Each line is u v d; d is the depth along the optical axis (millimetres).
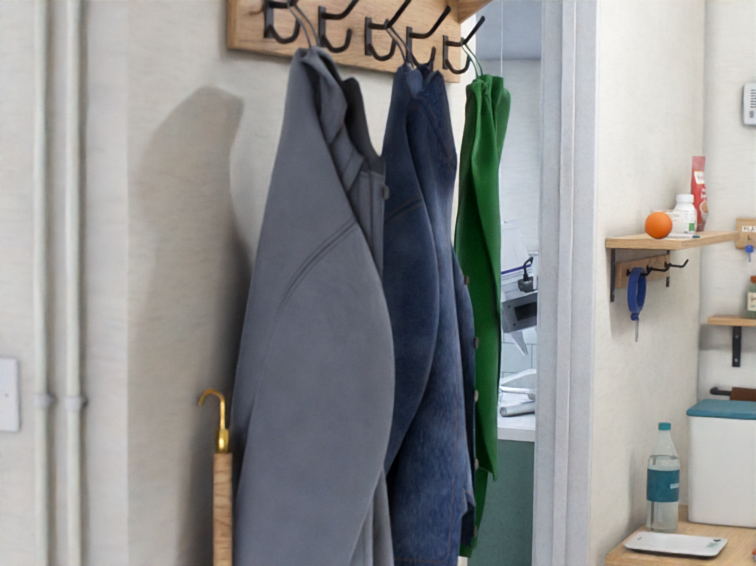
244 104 2047
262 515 1943
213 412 2001
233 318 2041
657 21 4088
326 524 1967
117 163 1801
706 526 4026
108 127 1803
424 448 2278
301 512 1958
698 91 4575
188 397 1942
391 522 2295
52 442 1858
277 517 1946
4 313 1875
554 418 3648
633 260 3897
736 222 4632
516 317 3931
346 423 1973
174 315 1905
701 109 4621
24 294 1862
